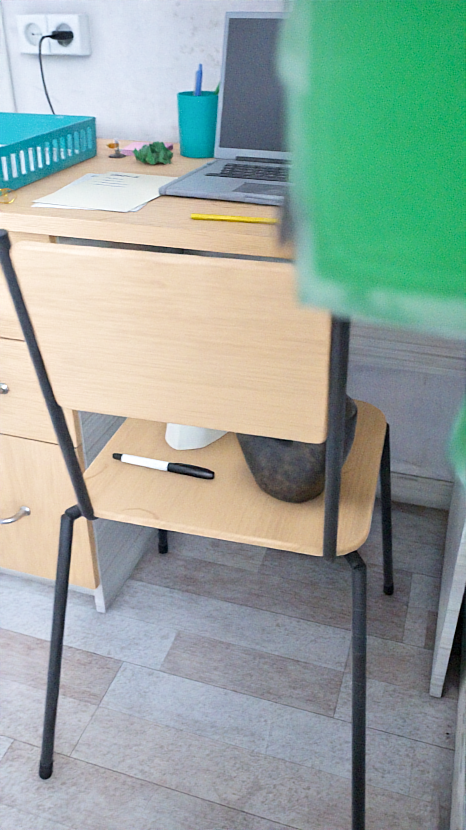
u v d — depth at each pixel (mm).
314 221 211
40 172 1109
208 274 591
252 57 1137
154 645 1277
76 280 631
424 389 1500
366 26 176
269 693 1190
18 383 1109
